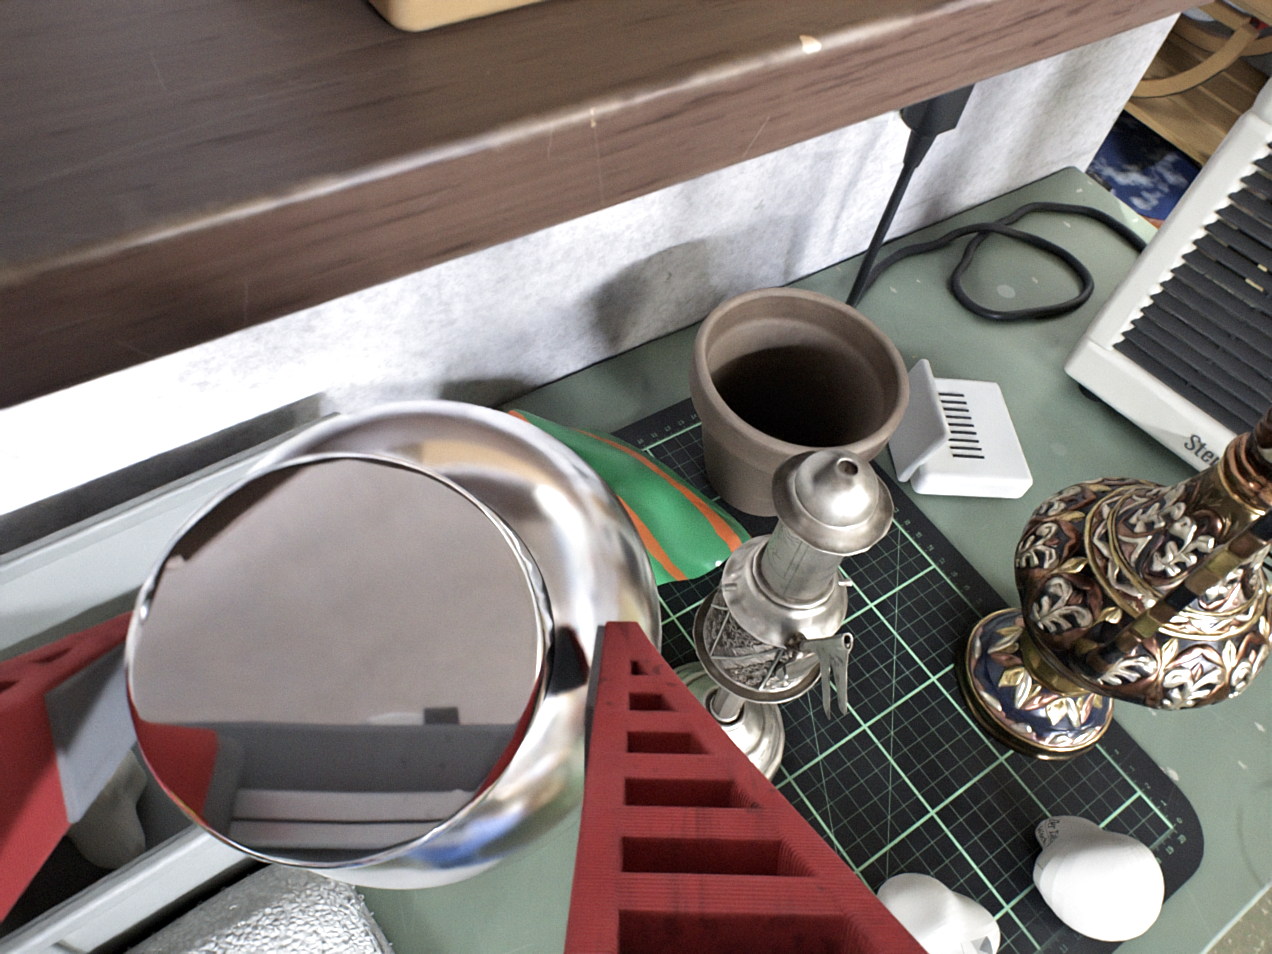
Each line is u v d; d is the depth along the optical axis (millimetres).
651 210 530
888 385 503
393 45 148
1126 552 387
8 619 424
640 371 609
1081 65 689
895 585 535
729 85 158
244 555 92
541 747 115
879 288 683
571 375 600
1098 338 601
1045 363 658
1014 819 465
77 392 402
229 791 89
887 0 175
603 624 120
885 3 174
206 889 395
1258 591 388
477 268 485
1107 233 753
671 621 504
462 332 515
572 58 152
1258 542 288
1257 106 475
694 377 484
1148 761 491
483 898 418
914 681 501
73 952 356
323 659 91
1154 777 487
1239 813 484
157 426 441
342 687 91
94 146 126
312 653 91
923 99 195
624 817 71
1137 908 409
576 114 145
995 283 701
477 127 139
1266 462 334
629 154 157
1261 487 339
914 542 553
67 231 117
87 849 388
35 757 91
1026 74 654
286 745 90
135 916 371
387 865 117
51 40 138
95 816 383
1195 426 582
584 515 125
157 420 438
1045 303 695
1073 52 669
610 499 134
